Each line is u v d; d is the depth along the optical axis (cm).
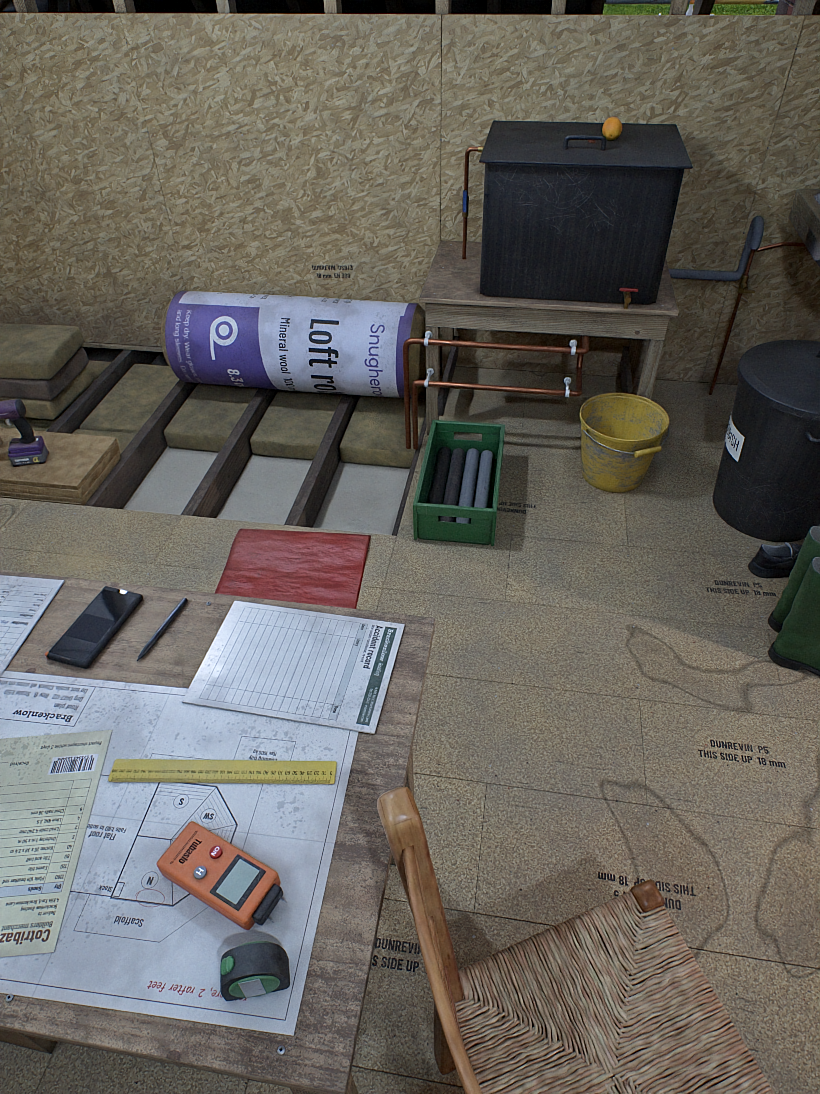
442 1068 135.4
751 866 168.3
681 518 259.1
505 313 259.0
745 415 229.9
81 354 326.5
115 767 100.2
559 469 281.6
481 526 244.2
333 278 322.3
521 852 171.5
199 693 109.1
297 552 246.6
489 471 271.6
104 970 81.7
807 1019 145.8
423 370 314.9
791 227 278.8
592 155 228.4
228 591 235.8
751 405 225.6
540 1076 102.4
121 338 361.3
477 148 255.9
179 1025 77.8
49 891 88.1
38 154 306.1
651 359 262.0
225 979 75.6
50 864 90.6
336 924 85.1
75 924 85.4
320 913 86.0
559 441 295.5
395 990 150.7
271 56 267.9
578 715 199.2
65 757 101.6
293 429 318.1
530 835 174.5
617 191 227.7
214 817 94.9
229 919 84.9
